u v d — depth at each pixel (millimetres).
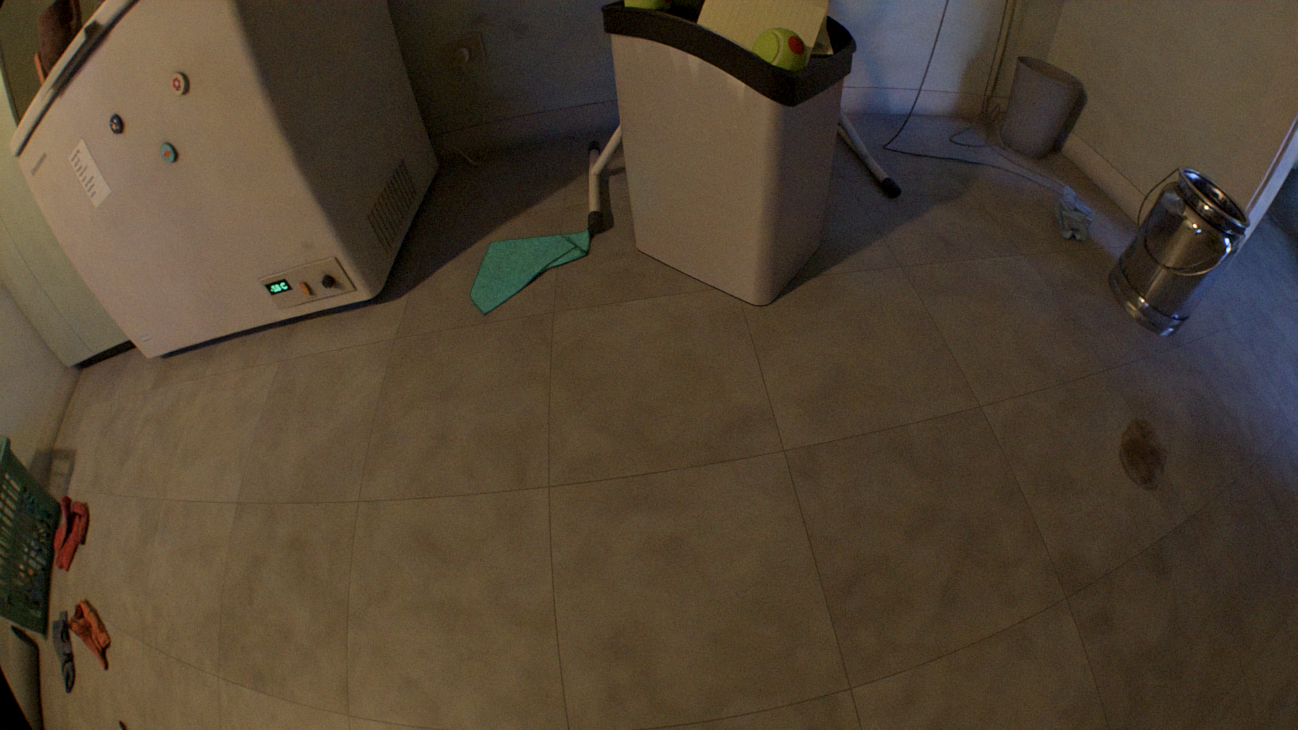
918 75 1289
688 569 545
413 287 851
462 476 606
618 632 490
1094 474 614
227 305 651
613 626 494
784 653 480
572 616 498
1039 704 408
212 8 275
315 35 500
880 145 1228
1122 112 1033
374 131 749
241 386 668
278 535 498
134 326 554
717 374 734
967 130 1349
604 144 1201
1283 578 421
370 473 592
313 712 342
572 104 1176
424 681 416
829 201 1036
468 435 649
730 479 625
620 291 844
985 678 442
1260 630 377
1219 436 637
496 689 427
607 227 963
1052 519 573
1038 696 415
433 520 559
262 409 641
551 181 1085
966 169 1176
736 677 461
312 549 498
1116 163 1115
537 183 1081
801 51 495
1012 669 445
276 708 323
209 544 450
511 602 501
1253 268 1026
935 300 846
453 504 578
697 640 489
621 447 651
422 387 699
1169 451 628
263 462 573
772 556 558
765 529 581
